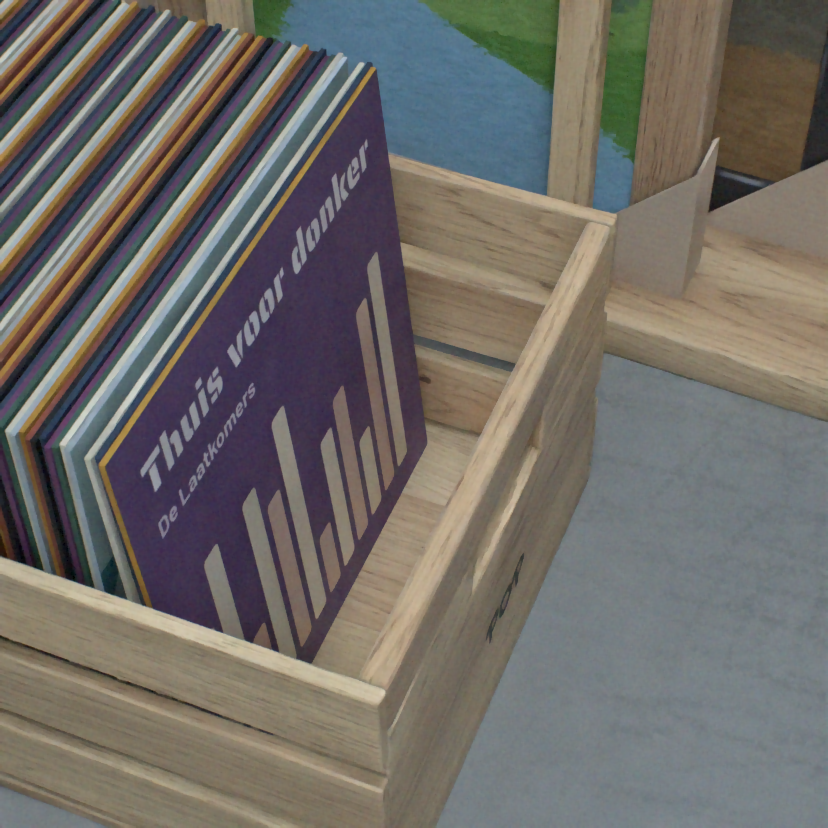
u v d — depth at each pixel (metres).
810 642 1.108
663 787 1.039
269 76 0.974
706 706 1.077
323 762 0.868
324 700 0.813
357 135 0.972
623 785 1.040
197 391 0.855
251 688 0.832
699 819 1.025
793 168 1.260
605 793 1.037
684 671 1.094
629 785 1.040
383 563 1.135
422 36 1.205
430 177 1.042
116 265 0.871
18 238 0.884
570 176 1.183
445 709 0.948
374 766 0.840
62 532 0.848
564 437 1.058
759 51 1.202
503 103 1.217
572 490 1.143
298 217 0.922
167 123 0.947
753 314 1.252
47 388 0.816
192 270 0.867
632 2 1.113
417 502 1.169
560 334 0.956
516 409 0.917
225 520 0.918
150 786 0.957
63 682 0.906
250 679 0.826
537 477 1.010
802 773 1.045
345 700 0.805
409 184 1.053
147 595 0.853
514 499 0.975
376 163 1.007
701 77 1.123
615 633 1.113
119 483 0.801
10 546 0.873
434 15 1.188
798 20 1.172
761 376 1.225
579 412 1.083
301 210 0.924
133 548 0.827
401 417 1.140
